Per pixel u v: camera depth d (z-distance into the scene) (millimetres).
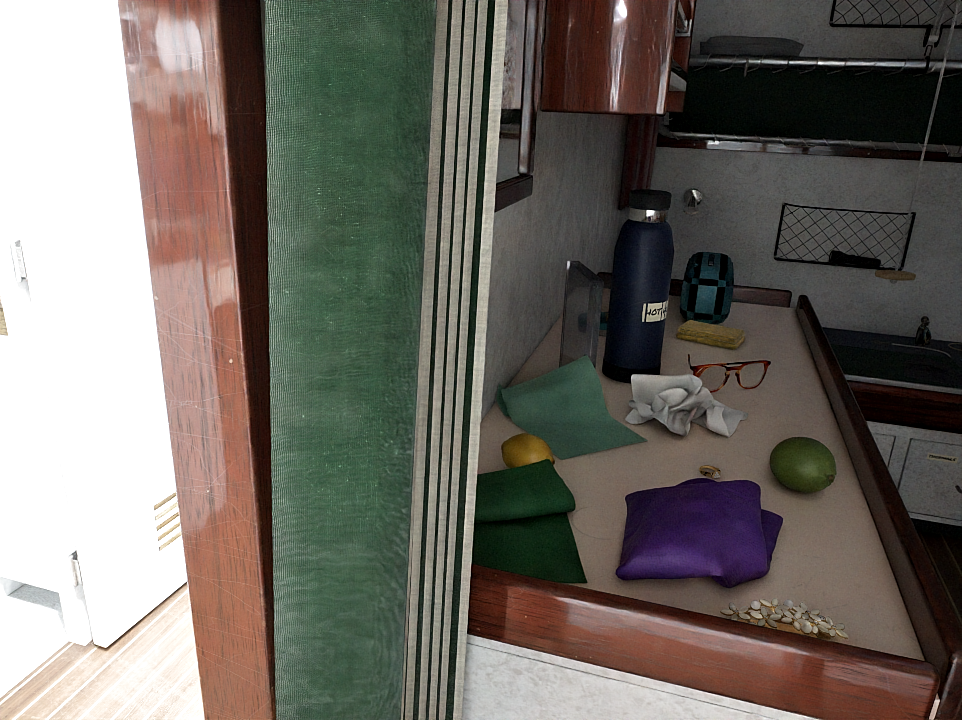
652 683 614
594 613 580
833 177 2654
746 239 2811
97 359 1600
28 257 1434
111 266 1598
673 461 884
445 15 365
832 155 2623
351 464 404
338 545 419
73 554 1696
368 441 401
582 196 1534
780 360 1250
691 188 2803
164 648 1774
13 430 1693
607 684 628
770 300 1590
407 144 354
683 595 644
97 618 1724
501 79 459
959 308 2666
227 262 405
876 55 2497
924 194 2585
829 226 2710
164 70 379
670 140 2769
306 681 446
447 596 566
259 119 405
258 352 435
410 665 502
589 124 1498
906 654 582
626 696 626
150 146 396
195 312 422
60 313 1493
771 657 546
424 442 445
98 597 1704
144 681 1674
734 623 558
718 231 2833
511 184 900
